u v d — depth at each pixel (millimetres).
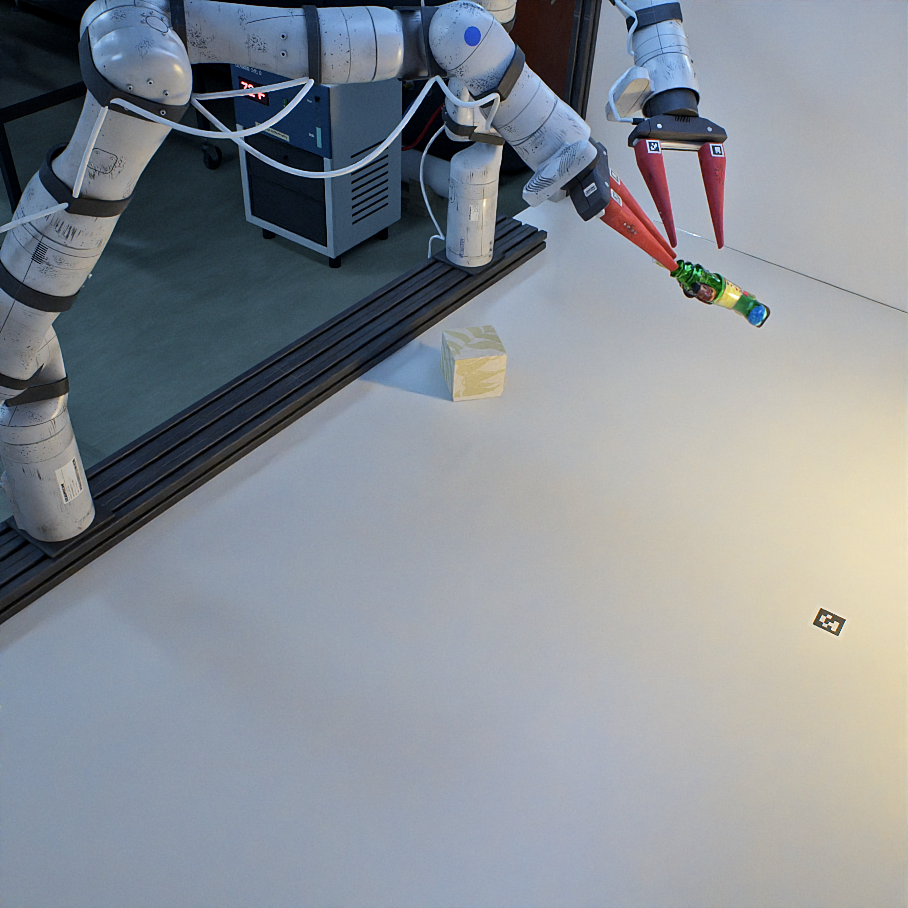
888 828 1107
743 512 1485
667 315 1888
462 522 1441
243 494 1464
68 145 919
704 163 1234
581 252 2055
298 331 3152
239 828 1071
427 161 3722
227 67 4479
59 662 1223
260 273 3406
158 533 1396
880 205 1861
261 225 3501
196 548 1378
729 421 1650
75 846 1048
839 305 1945
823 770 1159
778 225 2006
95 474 1428
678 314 1892
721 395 1704
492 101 999
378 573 1358
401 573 1360
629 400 1681
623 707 1212
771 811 1116
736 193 2027
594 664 1259
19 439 1194
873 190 1855
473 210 1821
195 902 1009
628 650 1279
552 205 2209
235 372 2973
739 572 1392
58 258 1001
